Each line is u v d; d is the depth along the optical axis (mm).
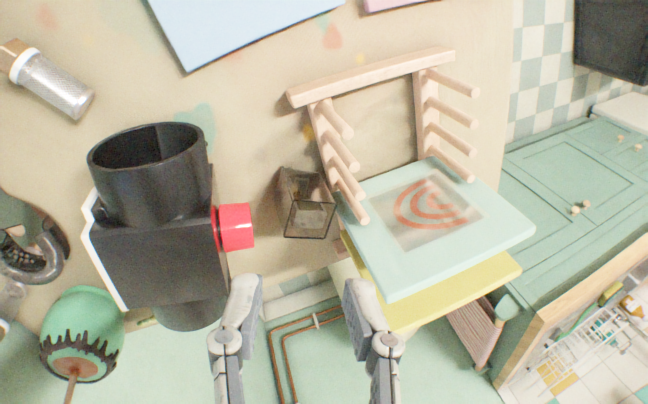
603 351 1031
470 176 230
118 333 260
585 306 828
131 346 485
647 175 1035
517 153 1358
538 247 935
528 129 1535
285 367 1393
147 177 153
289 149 253
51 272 226
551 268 863
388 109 258
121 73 182
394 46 227
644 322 1053
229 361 87
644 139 1211
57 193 211
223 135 230
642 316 1012
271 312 1644
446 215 218
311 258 334
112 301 281
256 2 176
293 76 220
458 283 225
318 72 224
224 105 218
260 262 316
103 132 200
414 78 242
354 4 201
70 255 242
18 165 187
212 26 177
